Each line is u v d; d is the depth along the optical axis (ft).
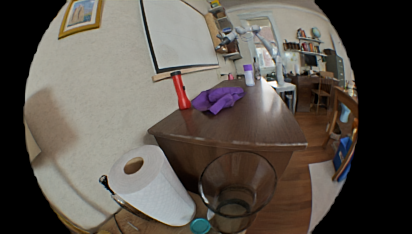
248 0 3.429
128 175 0.419
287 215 0.817
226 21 3.755
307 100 3.718
